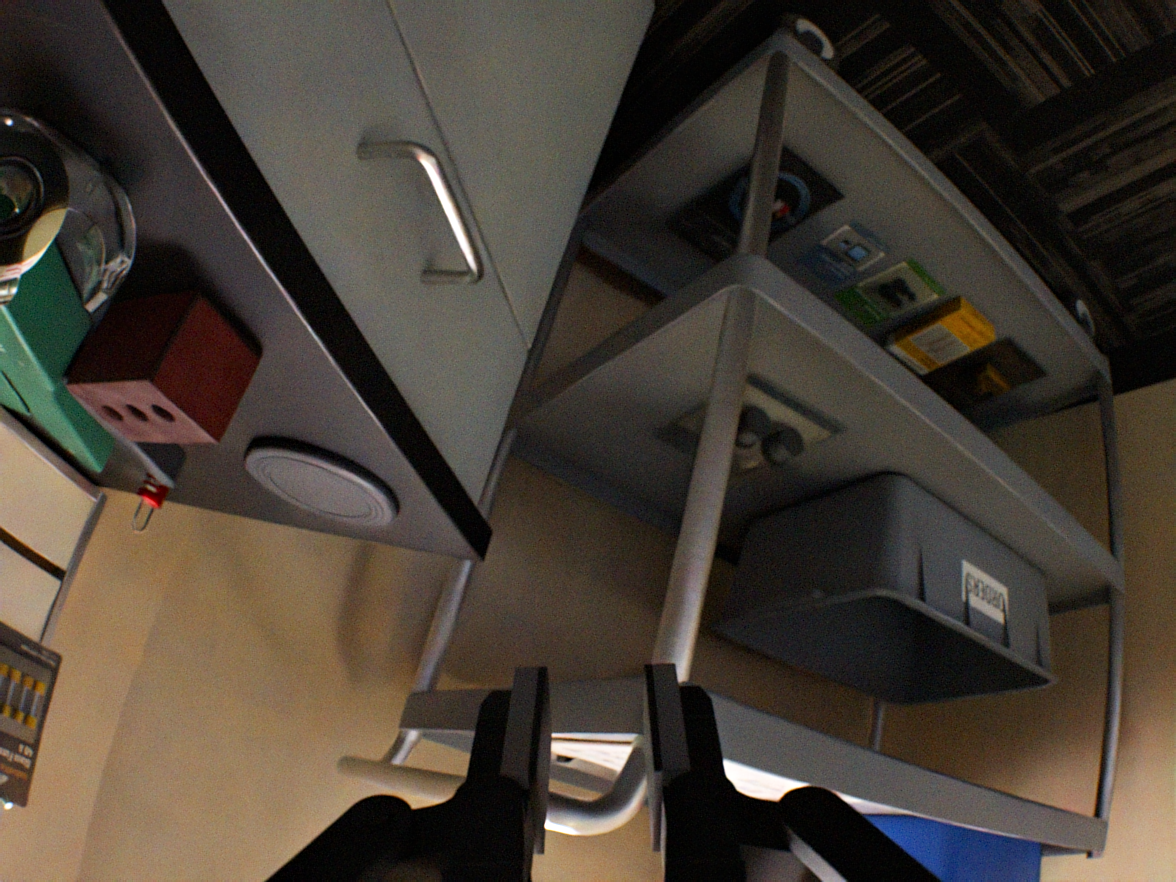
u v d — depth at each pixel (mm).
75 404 425
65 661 654
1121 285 1109
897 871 112
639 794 458
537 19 551
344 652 885
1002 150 981
